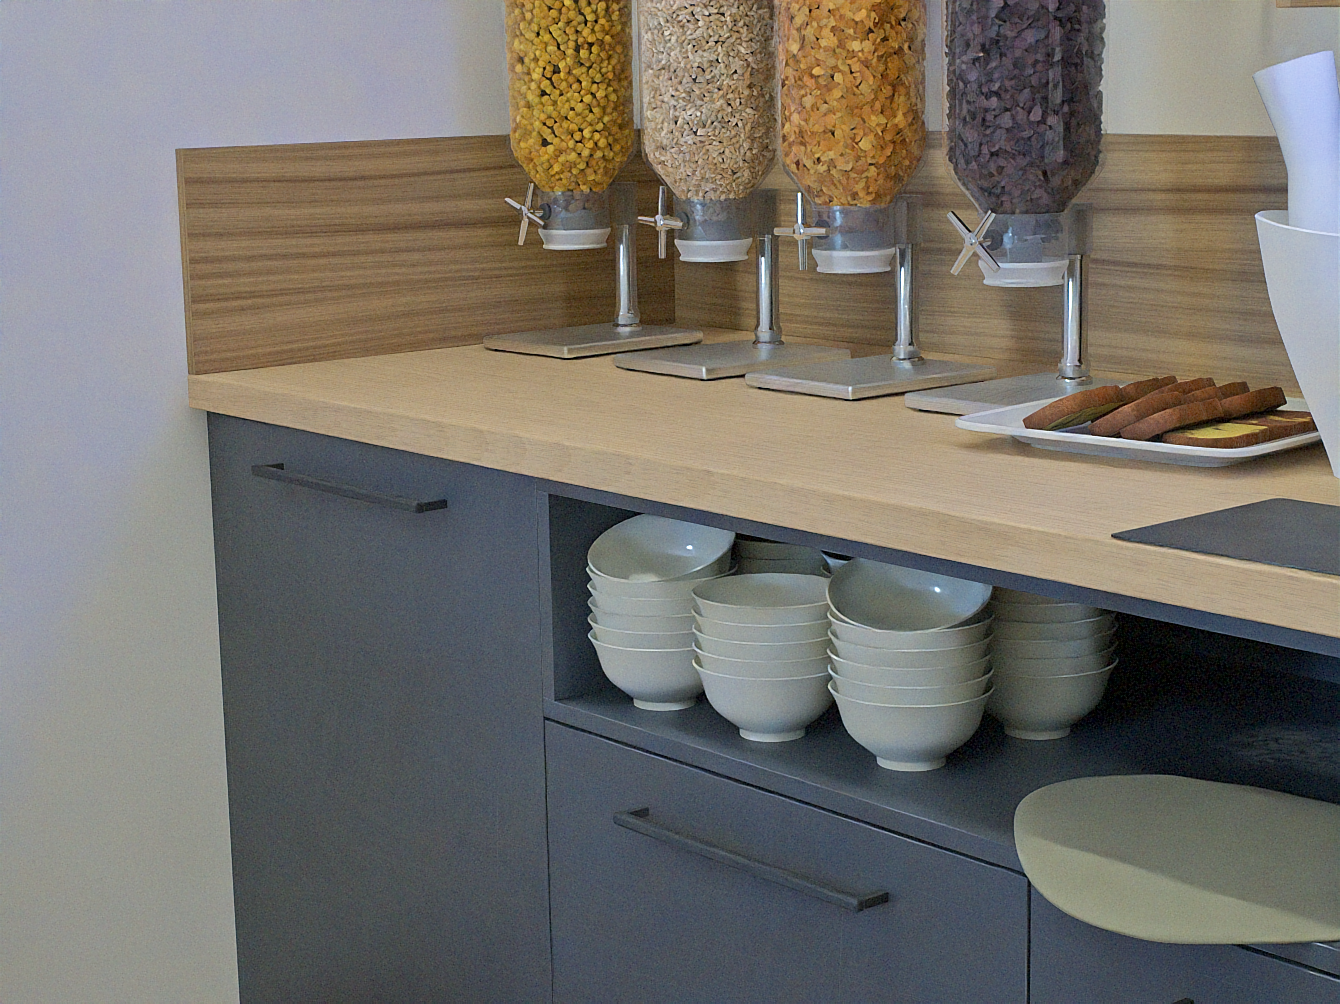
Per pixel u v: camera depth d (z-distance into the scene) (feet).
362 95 9.817
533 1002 8.280
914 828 6.697
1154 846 6.345
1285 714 7.623
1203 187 8.551
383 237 9.889
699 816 7.434
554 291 10.465
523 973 8.304
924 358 9.016
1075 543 6.014
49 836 9.366
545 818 8.081
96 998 9.584
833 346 9.942
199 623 9.658
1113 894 6.030
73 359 9.174
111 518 9.358
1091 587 5.995
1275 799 6.720
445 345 10.147
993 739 7.412
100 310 9.218
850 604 7.242
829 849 6.985
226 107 9.441
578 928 8.014
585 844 7.920
